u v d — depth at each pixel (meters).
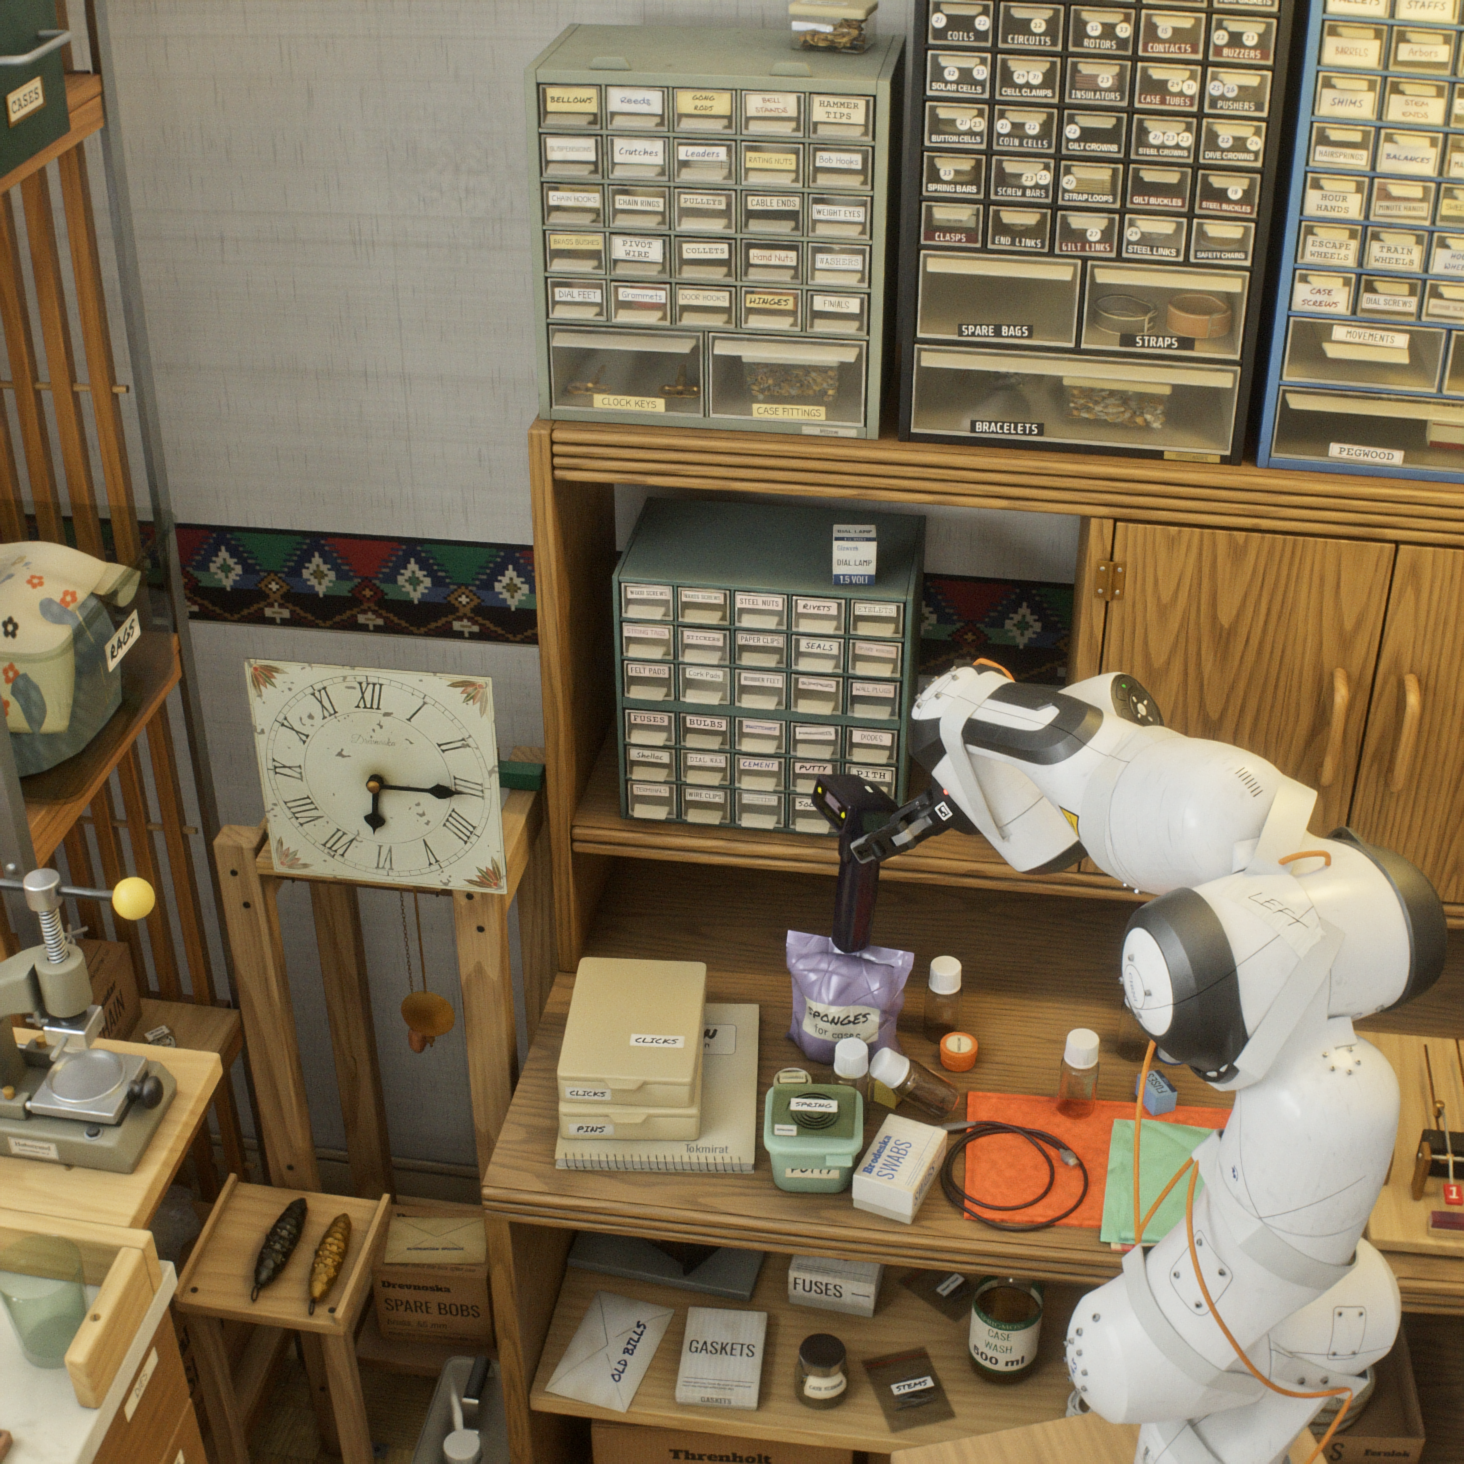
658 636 1.992
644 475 1.877
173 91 2.057
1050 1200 1.898
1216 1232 1.338
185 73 2.045
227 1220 2.182
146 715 1.951
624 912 2.286
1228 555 1.827
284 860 1.936
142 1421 1.486
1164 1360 1.381
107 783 2.144
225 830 2.005
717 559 1.996
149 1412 1.499
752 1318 2.151
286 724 1.853
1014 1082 2.045
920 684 2.290
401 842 1.903
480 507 2.259
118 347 2.222
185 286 2.172
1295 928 1.249
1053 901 2.302
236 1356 2.415
